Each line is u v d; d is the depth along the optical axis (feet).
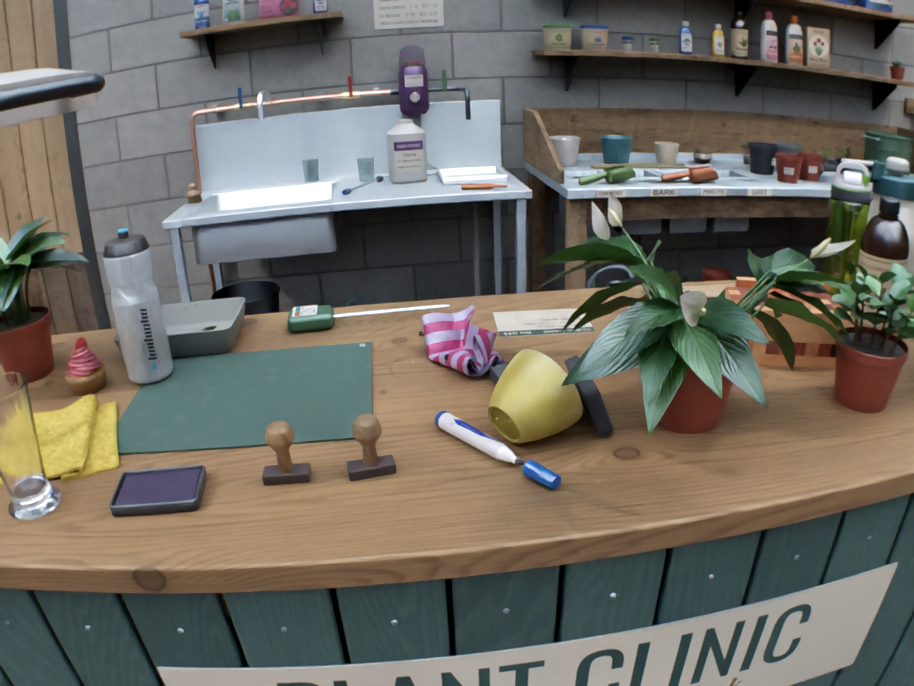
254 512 2.126
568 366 2.607
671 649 2.314
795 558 2.217
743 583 2.233
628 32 9.226
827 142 10.057
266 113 9.175
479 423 2.612
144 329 2.896
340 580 1.935
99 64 8.495
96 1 8.094
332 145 9.422
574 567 2.084
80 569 1.839
